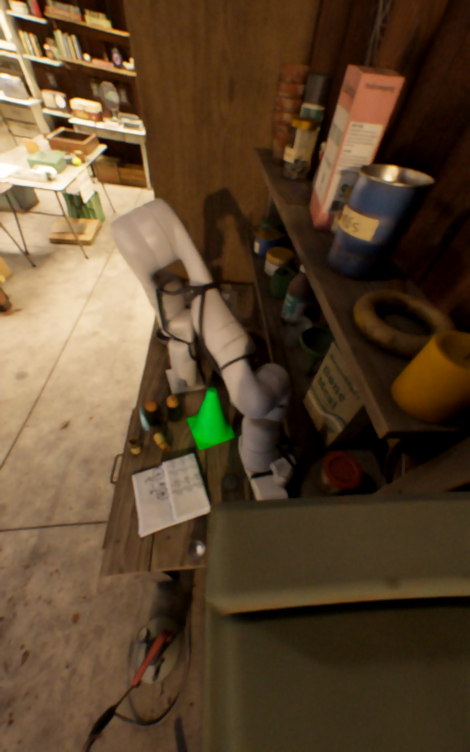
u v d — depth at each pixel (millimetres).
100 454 1718
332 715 61
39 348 2237
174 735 1079
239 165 1226
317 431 605
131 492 797
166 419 968
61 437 1764
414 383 263
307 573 51
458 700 66
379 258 432
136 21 941
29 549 1379
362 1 866
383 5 766
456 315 399
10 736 1057
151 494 790
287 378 445
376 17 793
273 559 52
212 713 300
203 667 1183
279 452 528
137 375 2159
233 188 1292
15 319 2428
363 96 440
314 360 646
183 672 1170
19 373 2057
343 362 479
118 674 1153
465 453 286
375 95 439
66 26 4037
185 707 1118
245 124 1127
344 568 53
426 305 377
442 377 238
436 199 550
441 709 64
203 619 1272
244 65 1016
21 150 3100
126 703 1112
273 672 64
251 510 58
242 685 62
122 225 394
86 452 1717
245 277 1660
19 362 2124
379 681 65
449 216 520
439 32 579
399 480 381
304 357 756
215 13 938
